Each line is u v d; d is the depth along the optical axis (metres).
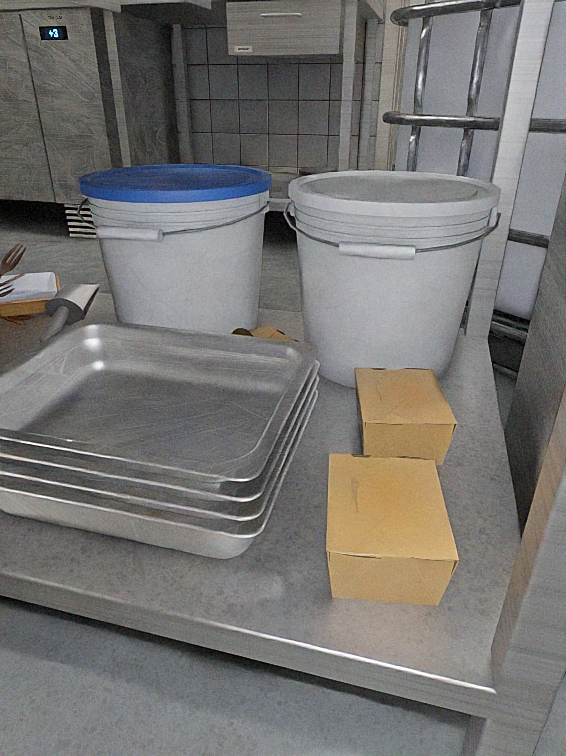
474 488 0.596
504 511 0.564
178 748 0.545
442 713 0.576
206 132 2.732
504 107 0.797
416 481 0.507
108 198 0.728
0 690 0.597
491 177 0.853
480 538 0.530
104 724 0.565
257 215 0.815
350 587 0.457
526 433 0.661
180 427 0.590
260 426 0.592
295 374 0.568
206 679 0.609
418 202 0.634
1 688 0.599
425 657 0.418
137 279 0.791
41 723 0.566
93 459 0.464
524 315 1.238
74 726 0.563
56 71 2.105
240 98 2.615
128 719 0.570
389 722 0.567
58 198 2.355
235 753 0.541
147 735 0.556
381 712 0.577
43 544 0.522
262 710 0.578
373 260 0.681
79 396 0.650
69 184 2.311
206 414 0.614
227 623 0.445
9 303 1.009
